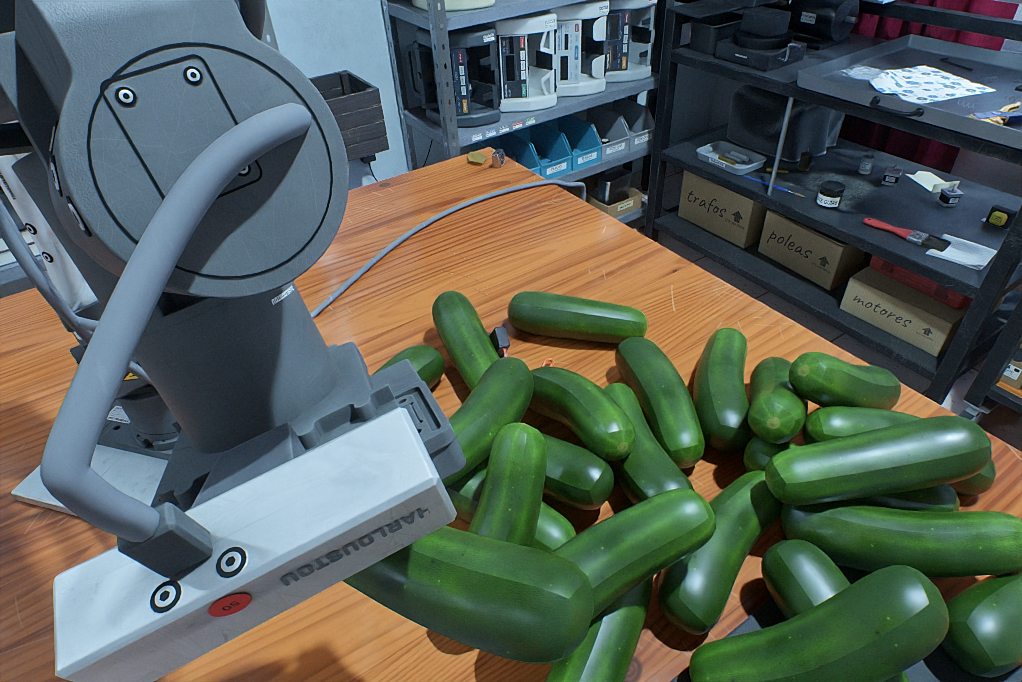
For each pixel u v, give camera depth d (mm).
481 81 1977
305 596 158
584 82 2109
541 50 1940
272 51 139
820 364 487
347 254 844
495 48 1867
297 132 140
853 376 497
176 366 199
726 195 2245
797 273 2142
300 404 215
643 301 729
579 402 513
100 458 568
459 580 270
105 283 191
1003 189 2110
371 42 1964
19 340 733
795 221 2076
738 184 2062
